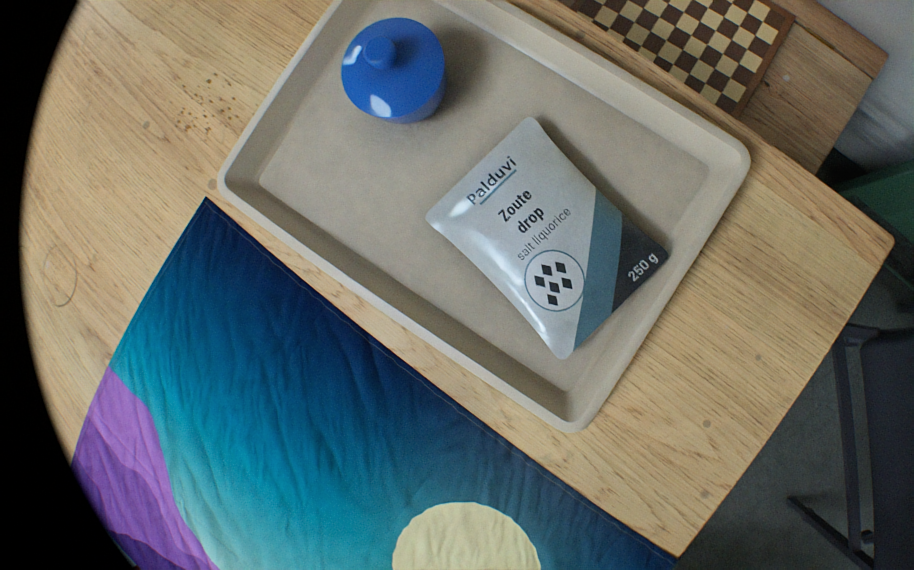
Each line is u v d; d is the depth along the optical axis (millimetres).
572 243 383
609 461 411
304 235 415
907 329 755
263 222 406
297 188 435
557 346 396
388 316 398
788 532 1106
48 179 452
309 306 429
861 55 731
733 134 428
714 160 419
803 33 737
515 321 420
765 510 1113
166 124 449
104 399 430
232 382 427
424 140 434
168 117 449
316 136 438
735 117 715
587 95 432
